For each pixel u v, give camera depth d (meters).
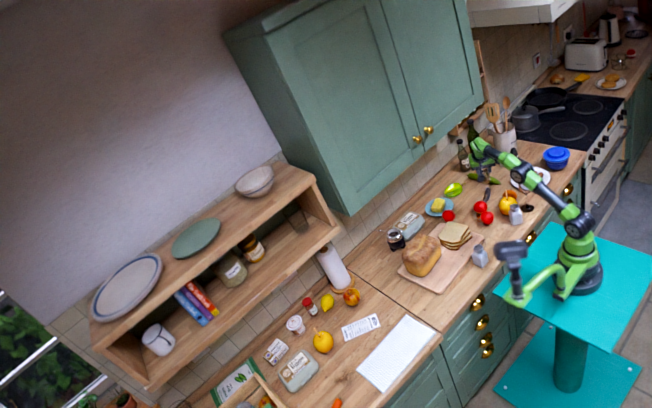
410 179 1.907
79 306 1.143
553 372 1.811
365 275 1.704
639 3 2.531
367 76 1.190
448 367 1.537
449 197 1.884
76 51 0.965
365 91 1.202
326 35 1.063
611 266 1.243
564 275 1.056
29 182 0.983
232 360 1.557
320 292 1.734
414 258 1.481
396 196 1.881
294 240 1.374
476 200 1.796
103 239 1.150
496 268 1.458
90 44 0.981
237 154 1.338
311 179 1.214
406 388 1.387
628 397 1.552
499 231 1.586
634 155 2.462
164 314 1.313
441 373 1.506
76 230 1.095
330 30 1.066
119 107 1.075
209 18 1.151
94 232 1.128
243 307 1.199
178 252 1.142
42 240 1.043
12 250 0.997
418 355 1.295
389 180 1.373
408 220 1.776
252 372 1.471
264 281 1.257
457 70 1.437
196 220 1.292
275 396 1.279
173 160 1.214
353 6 1.078
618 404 1.543
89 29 0.968
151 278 1.060
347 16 1.085
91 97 1.023
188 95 1.184
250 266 1.357
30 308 1.065
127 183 1.149
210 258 1.082
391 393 1.243
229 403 1.286
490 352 1.701
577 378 1.600
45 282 1.075
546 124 2.047
